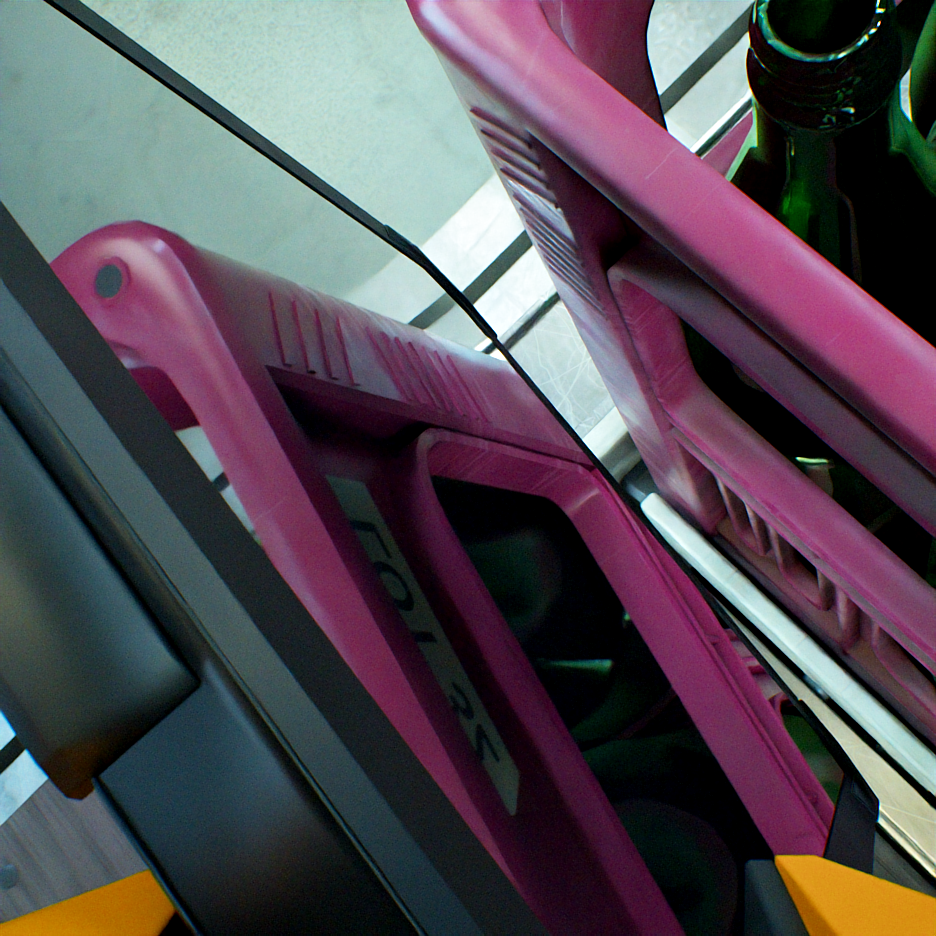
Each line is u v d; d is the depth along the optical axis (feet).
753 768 0.597
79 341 0.287
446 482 0.497
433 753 0.288
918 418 0.739
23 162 0.350
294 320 0.482
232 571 0.265
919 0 1.443
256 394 0.374
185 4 5.025
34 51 0.450
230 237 0.494
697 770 0.497
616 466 1.930
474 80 0.875
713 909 0.380
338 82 4.791
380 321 0.635
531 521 0.584
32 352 0.272
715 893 0.394
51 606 0.261
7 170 0.334
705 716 0.592
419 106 4.693
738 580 1.778
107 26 0.593
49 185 0.355
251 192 0.598
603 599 0.592
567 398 2.069
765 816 0.541
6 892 2.047
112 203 0.393
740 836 0.476
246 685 0.256
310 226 0.667
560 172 0.929
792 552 1.704
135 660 0.256
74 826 2.049
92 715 0.257
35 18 0.488
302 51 4.857
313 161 4.733
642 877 0.347
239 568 0.270
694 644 0.721
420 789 0.265
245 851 0.252
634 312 1.137
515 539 0.527
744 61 4.461
